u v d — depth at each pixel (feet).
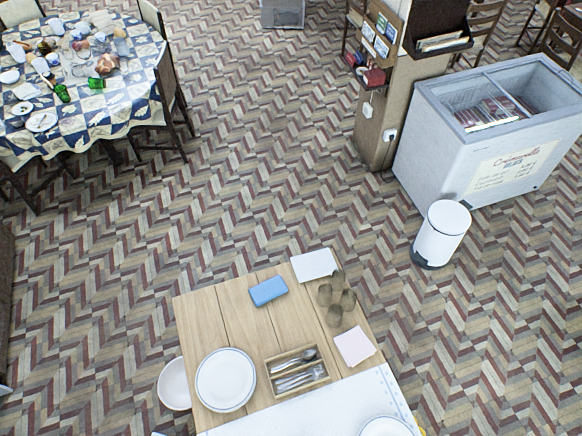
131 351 7.999
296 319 5.813
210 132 11.727
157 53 9.801
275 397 5.099
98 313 8.475
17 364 7.869
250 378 5.189
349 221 9.821
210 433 4.954
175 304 5.963
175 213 10.003
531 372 7.712
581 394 7.474
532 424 7.186
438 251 8.527
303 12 14.409
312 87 12.932
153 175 10.753
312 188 10.448
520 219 9.819
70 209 10.101
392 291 8.721
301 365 5.418
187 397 7.219
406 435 4.871
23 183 10.620
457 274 8.952
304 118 12.057
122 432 7.159
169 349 8.017
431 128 8.360
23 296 8.718
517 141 8.015
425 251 8.762
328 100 12.543
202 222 9.835
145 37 10.225
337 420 5.028
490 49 14.119
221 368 5.310
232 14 15.659
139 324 8.327
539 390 7.519
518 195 10.259
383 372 5.363
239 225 9.777
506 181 9.232
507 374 7.691
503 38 14.523
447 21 7.619
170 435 7.125
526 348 7.980
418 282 8.842
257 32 14.883
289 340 5.633
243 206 10.116
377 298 8.628
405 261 9.156
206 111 12.277
